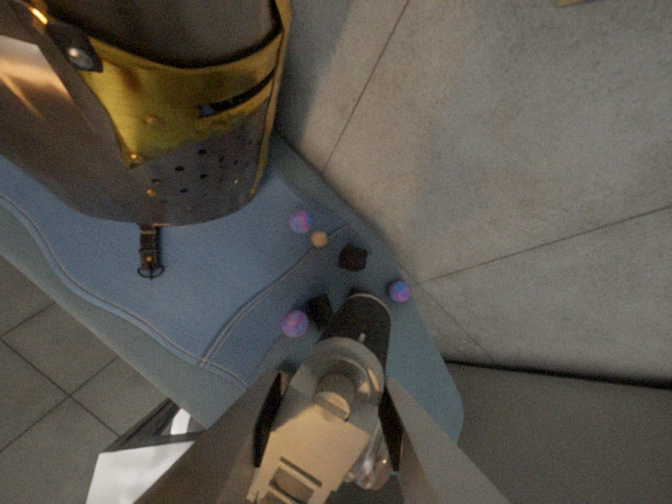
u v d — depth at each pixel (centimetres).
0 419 72.6
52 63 10.9
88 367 83.3
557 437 34.7
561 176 23.3
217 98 15.2
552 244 28.1
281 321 32.2
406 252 44.7
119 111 13.4
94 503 33.2
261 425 7.6
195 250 30.7
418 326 41.0
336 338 9.1
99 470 34.3
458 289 42.9
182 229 30.9
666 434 27.7
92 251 26.5
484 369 52.4
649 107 17.6
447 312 49.5
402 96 27.2
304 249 36.8
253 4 13.9
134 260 27.8
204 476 5.5
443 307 49.1
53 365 80.2
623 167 20.4
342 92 31.2
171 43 12.0
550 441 35.0
